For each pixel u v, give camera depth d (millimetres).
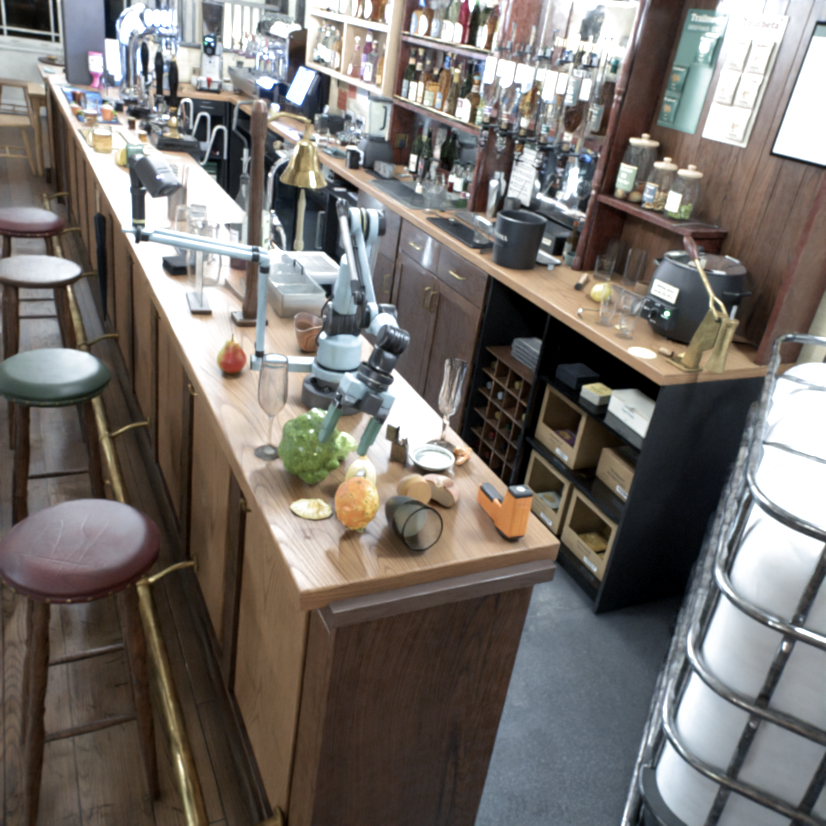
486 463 3688
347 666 1440
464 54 4251
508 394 3491
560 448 3174
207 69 7046
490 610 1544
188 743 2002
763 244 2882
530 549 1482
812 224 2525
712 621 1782
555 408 3301
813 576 1514
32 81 10047
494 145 4170
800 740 1665
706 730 1778
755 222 2906
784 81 2771
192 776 1917
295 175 2109
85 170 4887
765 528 1631
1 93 9586
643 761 2009
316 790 1559
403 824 1740
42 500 3148
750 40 2862
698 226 3030
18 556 1731
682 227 2975
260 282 1742
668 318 2759
